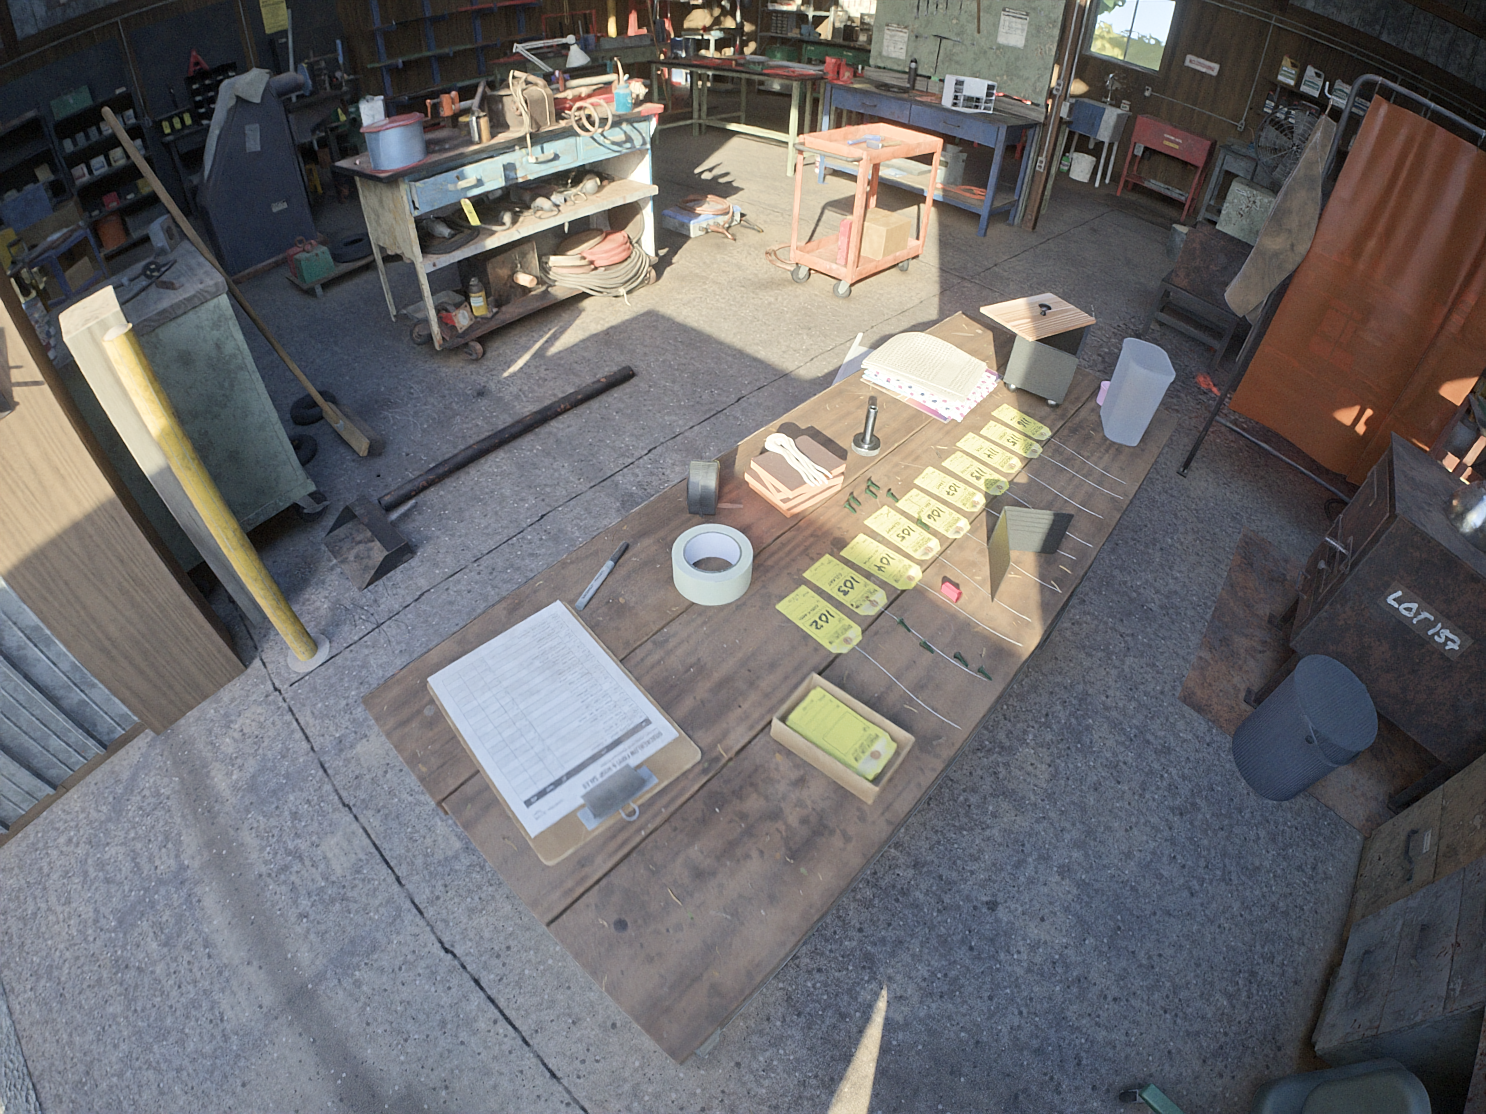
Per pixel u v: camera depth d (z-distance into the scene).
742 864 0.724
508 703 0.844
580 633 0.920
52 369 1.102
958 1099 1.183
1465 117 3.099
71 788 1.498
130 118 4.182
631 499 2.352
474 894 1.461
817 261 3.361
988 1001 1.323
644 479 2.423
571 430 2.613
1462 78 2.975
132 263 4.633
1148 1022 1.257
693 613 0.953
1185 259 3.088
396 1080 1.163
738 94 8.054
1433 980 0.831
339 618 1.977
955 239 4.247
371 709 0.831
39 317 1.237
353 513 2.253
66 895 1.291
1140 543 2.297
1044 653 1.961
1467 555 1.121
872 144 3.044
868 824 0.757
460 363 2.969
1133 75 5.250
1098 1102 1.149
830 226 4.249
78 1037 1.059
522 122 2.440
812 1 6.659
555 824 0.743
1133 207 5.531
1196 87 4.881
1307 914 1.382
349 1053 1.186
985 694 0.875
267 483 1.981
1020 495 1.145
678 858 0.727
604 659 0.894
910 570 1.016
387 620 1.978
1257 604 2.114
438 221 2.653
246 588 1.817
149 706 1.589
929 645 0.927
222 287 1.518
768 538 1.052
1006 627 0.950
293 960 1.305
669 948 0.661
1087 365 3.159
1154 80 5.134
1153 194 5.930
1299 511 2.498
